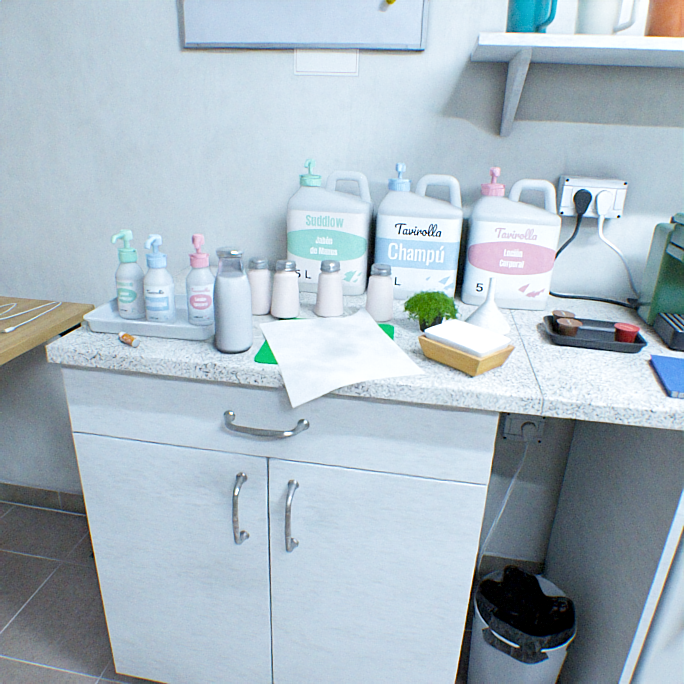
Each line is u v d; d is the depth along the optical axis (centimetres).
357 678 109.4
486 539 150.4
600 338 101.1
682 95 112.6
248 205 137.1
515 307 116.7
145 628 115.1
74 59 131.5
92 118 135.9
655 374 87.4
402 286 119.3
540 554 159.2
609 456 115.9
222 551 103.3
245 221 138.7
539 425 138.7
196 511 100.8
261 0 119.2
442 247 114.9
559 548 146.0
